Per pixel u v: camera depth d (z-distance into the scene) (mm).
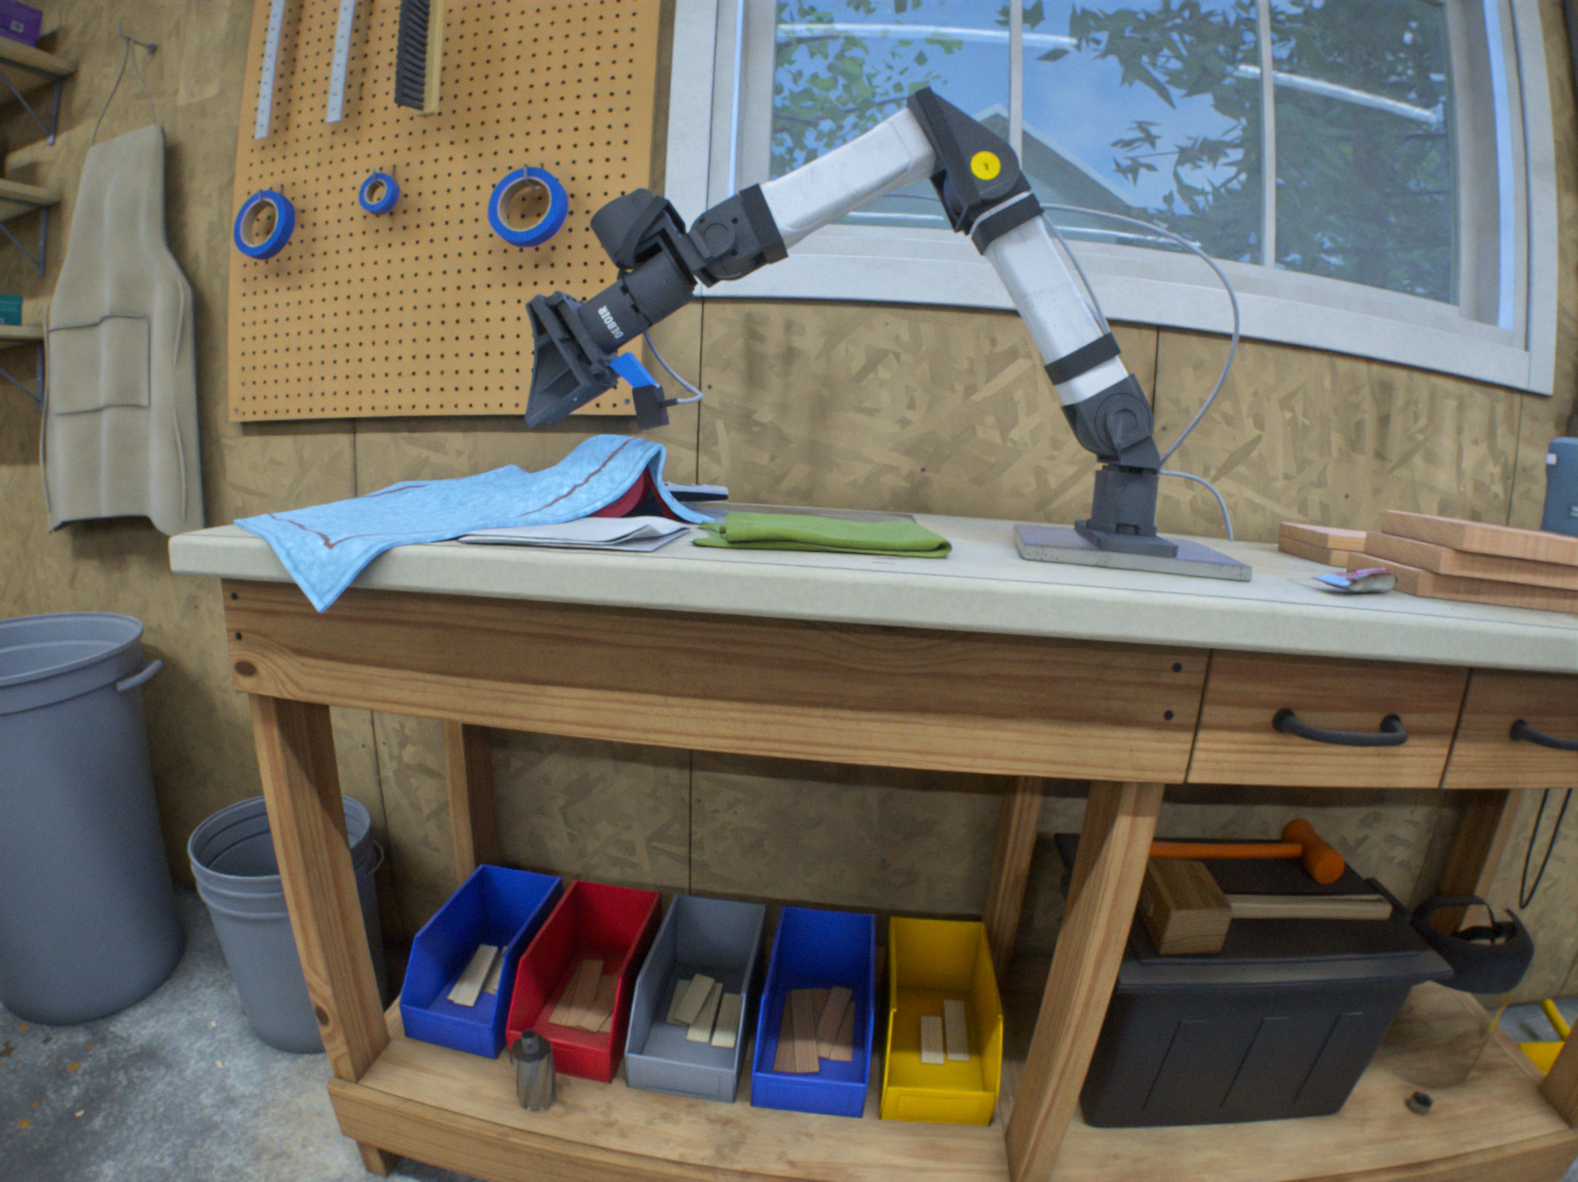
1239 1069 758
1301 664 547
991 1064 868
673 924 1100
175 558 618
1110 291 951
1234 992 710
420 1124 797
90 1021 1009
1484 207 891
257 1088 975
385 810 1300
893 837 1178
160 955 1149
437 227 1034
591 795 1231
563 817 1248
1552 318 840
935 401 1028
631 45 946
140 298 1077
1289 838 947
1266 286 925
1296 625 505
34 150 1109
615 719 633
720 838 1217
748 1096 879
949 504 1057
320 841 781
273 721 709
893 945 1007
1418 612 509
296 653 665
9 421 1253
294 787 737
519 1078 818
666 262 687
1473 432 915
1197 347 960
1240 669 555
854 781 1166
